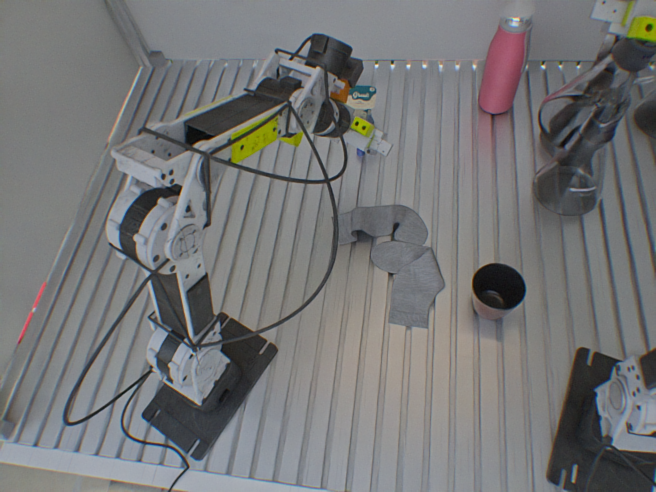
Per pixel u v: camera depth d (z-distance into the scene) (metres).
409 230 0.905
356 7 1.023
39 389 0.850
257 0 1.041
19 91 0.851
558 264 0.842
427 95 1.065
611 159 0.947
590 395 0.696
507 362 0.772
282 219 0.965
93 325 0.885
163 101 1.148
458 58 1.100
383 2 1.005
